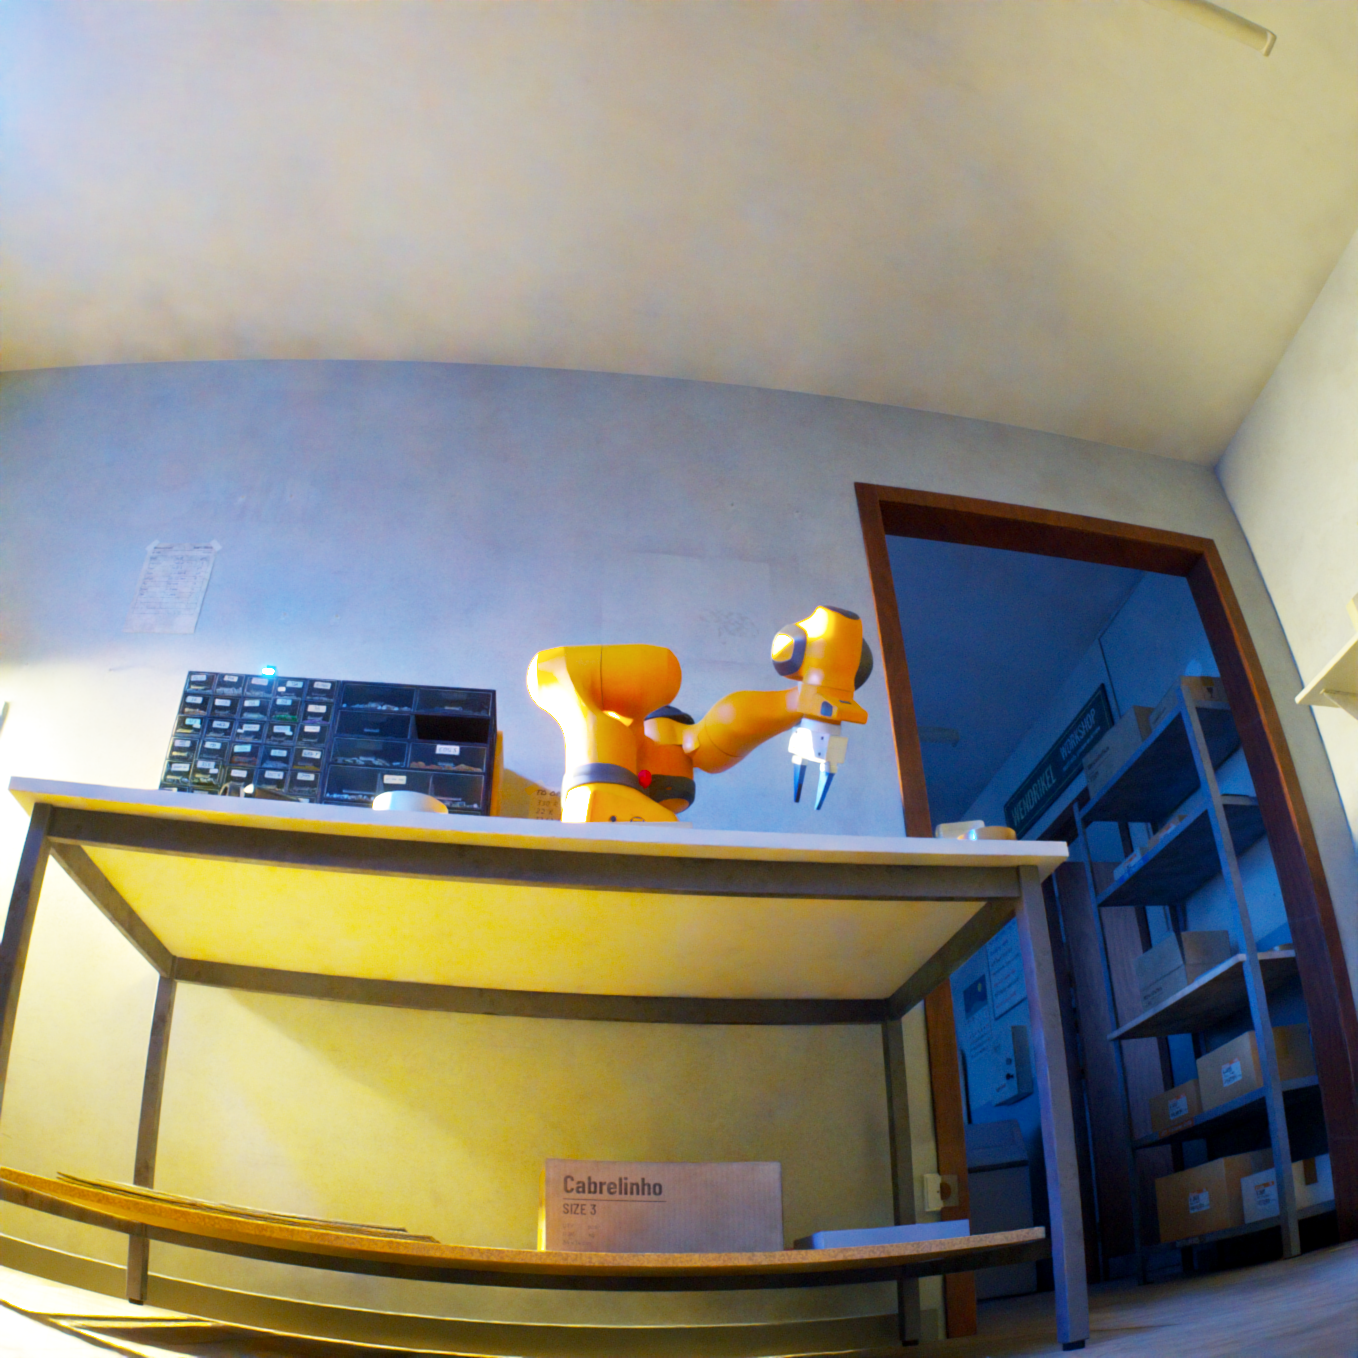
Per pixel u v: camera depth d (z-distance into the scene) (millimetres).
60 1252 1513
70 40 1834
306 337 2840
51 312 2602
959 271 2695
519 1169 1809
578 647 1683
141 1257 1497
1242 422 3111
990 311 2812
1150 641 3764
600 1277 1649
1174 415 3116
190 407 2746
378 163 2353
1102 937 3278
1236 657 2844
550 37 2076
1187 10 1832
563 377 2993
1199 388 3003
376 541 2557
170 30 1892
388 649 2388
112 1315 1138
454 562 2554
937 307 2811
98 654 2256
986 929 1574
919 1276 1643
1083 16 1952
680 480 2818
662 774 1912
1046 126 2255
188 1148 1705
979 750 5003
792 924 1639
